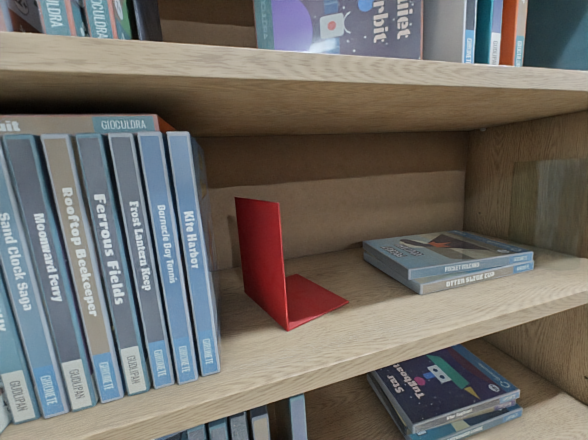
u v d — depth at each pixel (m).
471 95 0.238
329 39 0.265
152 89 0.168
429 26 0.267
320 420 0.405
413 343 0.232
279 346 0.235
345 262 0.429
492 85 0.215
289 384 0.201
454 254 0.356
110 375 0.184
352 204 0.492
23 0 0.155
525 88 0.226
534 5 0.352
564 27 0.313
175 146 0.174
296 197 0.458
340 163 0.472
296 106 0.238
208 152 0.405
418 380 0.417
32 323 0.165
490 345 0.543
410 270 0.317
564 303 0.289
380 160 0.495
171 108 0.218
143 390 0.192
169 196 0.176
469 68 0.206
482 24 0.246
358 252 0.474
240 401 0.190
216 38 0.385
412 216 0.537
